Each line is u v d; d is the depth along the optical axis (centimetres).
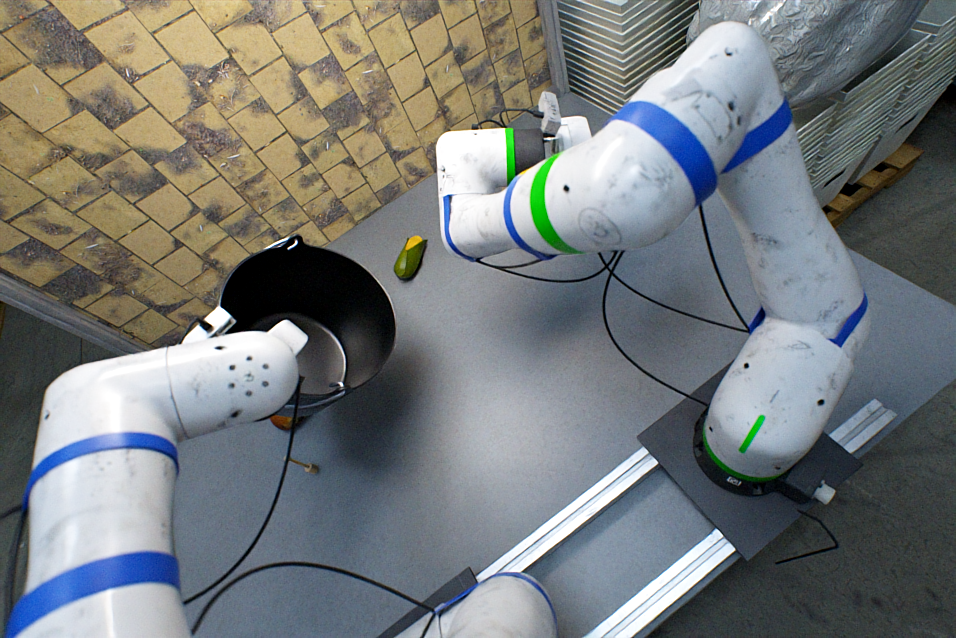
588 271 114.0
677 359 95.8
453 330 116.1
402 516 94.5
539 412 98.3
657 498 83.1
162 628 32.1
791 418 57.7
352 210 145.0
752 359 64.1
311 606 90.0
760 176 52.5
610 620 72.2
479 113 146.9
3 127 91.6
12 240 103.9
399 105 131.3
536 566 82.8
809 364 60.1
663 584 72.8
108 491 37.1
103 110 97.7
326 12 107.5
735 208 57.6
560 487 88.9
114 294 122.8
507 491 91.3
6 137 92.8
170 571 36.2
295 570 94.7
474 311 117.4
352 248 143.7
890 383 82.3
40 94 91.4
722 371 87.4
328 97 119.7
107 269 117.9
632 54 144.7
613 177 41.5
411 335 119.0
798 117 144.7
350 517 97.5
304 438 111.4
